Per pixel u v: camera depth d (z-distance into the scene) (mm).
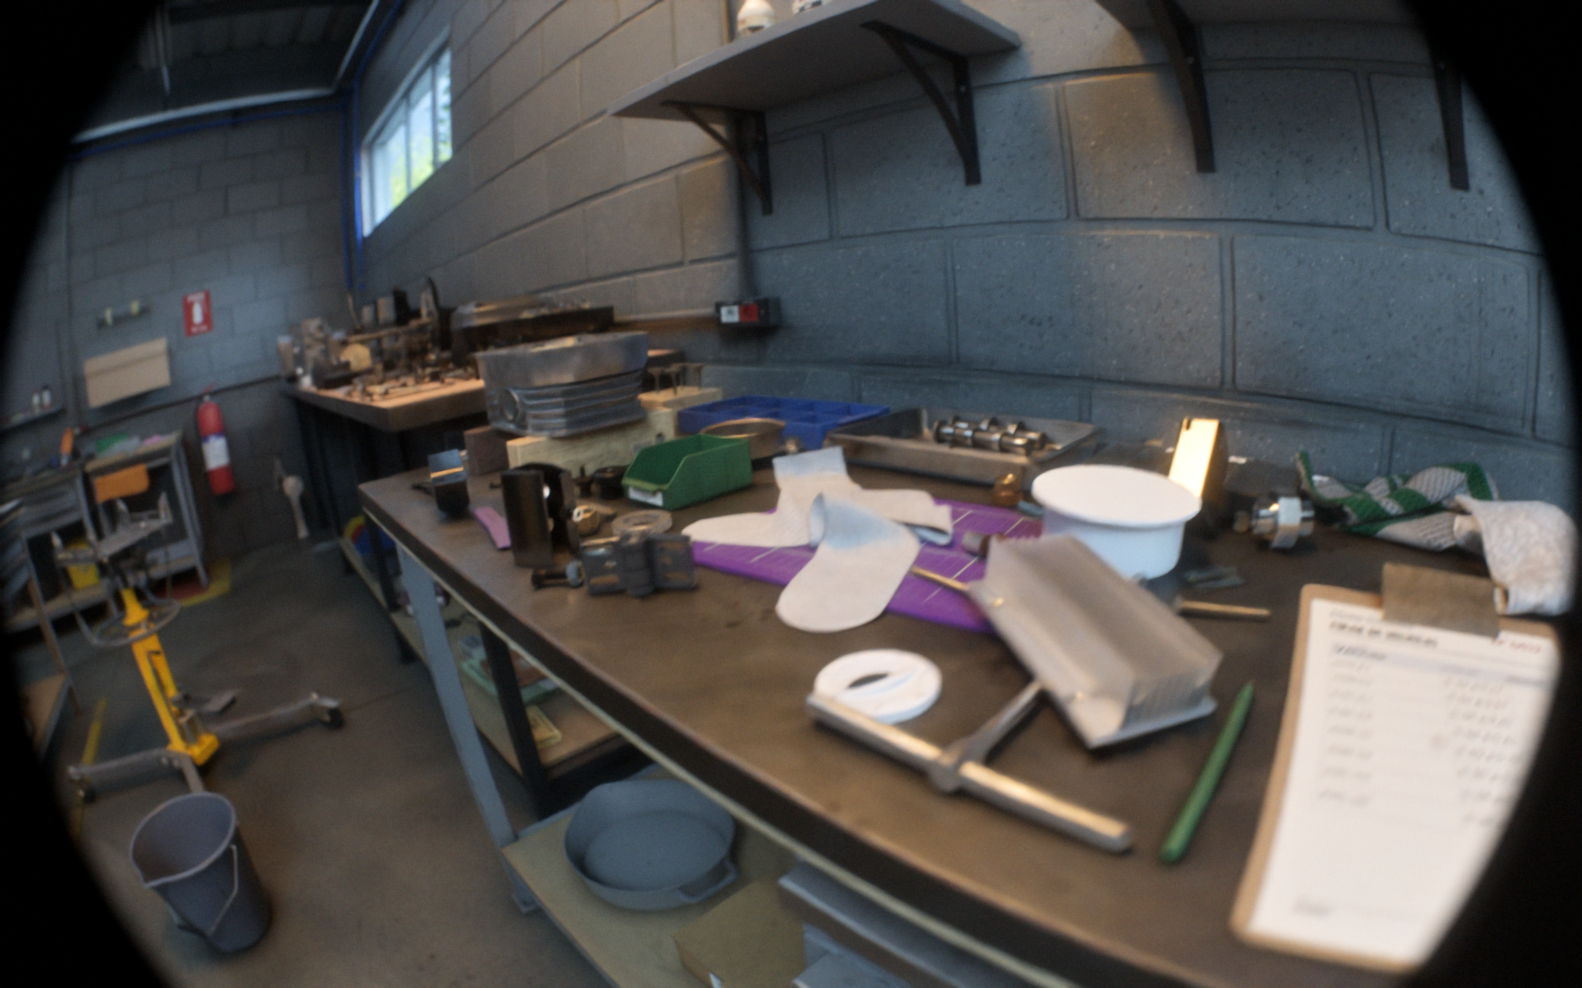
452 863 1298
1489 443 463
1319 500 496
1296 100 532
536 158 1703
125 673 1983
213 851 1034
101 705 1710
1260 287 640
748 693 367
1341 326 578
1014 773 280
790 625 442
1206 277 686
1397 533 429
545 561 566
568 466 847
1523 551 308
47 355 2346
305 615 2635
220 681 2017
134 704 1765
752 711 350
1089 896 204
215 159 2976
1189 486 505
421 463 3228
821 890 327
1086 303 810
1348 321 570
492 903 1192
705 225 1280
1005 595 389
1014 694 341
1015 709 308
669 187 1329
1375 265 527
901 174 952
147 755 1351
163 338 2903
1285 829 202
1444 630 293
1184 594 420
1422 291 490
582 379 811
